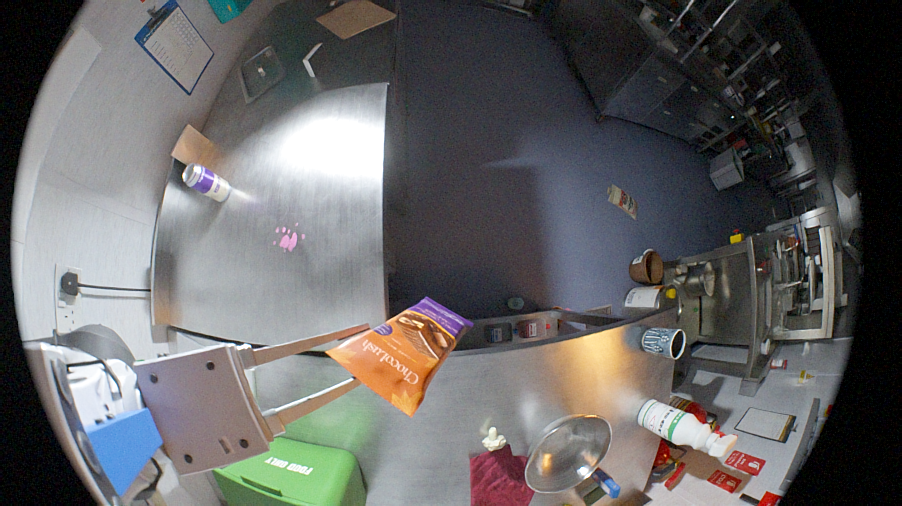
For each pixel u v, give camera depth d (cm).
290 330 39.9
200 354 9.3
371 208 44.8
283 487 20.0
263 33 61.6
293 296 41.2
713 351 97.0
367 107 49.3
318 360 40.2
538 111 157.5
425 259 134.9
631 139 159.0
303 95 53.3
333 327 40.5
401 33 95.9
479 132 151.4
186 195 44.4
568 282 134.6
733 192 162.5
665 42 68.4
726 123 100.2
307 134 47.7
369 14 61.1
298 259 42.5
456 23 178.0
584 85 167.8
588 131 156.8
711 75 78.3
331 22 60.4
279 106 49.5
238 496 15.7
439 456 37.1
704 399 58.4
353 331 19.2
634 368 40.9
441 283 132.7
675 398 58.9
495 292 132.6
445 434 38.2
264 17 67.0
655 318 43.2
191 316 38.7
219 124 48.8
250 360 12.4
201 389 8.4
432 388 40.1
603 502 32.2
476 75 162.3
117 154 20.5
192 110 46.3
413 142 148.4
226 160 46.4
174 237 42.1
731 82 80.4
